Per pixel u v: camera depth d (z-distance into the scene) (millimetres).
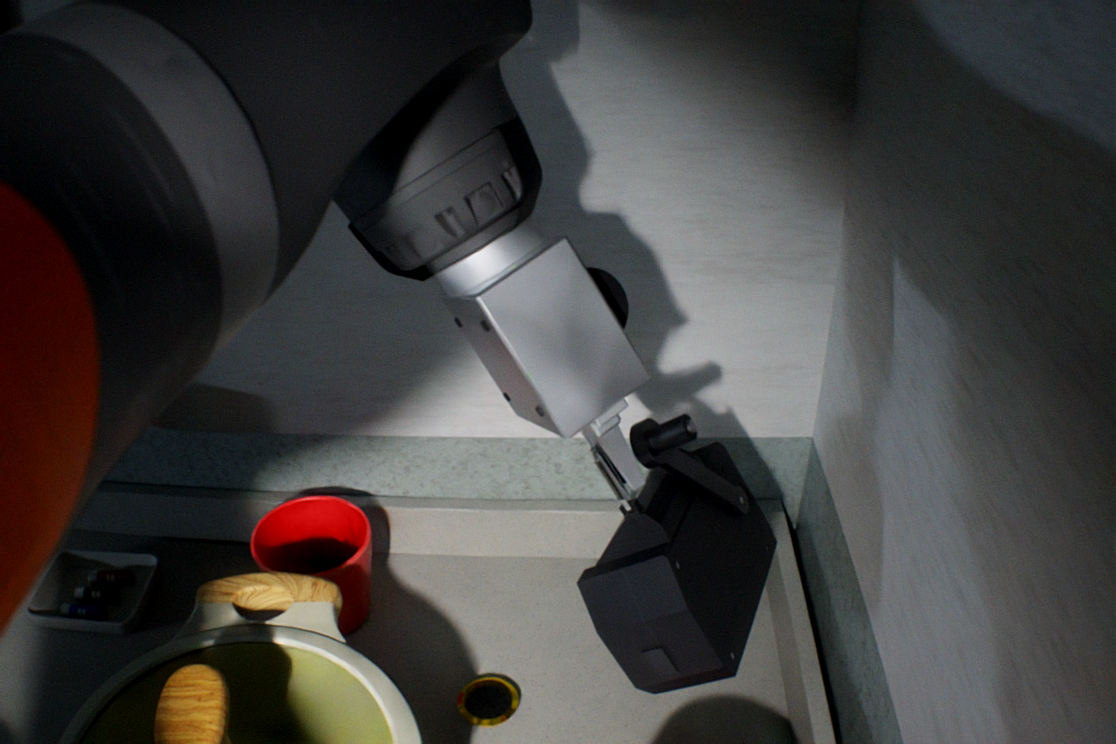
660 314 676
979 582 365
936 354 434
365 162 380
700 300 666
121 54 211
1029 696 299
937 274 431
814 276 646
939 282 428
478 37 336
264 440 777
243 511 801
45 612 728
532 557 798
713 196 621
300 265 679
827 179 605
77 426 159
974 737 348
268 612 742
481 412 739
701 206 626
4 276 141
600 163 616
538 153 616
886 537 512
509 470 770
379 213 393
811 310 662
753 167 606
